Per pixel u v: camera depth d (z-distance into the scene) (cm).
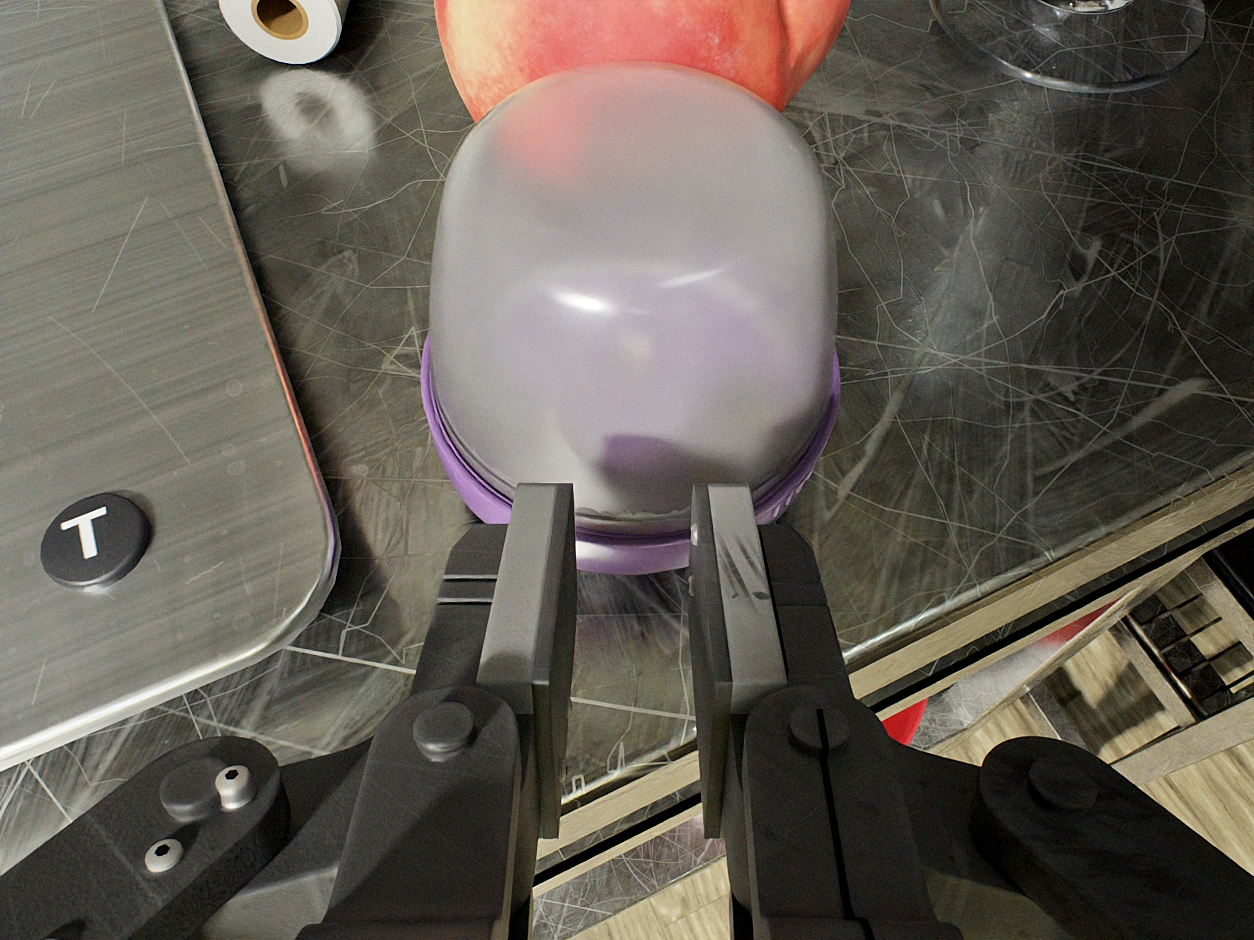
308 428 19.8
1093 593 23.7
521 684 8.3
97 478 16.5
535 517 10.5
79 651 14.9
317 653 17.3
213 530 15.9
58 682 14.6
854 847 6.7
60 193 20.0
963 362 20.6
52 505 16.2
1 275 18.9
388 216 22.9
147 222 19.6
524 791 7.8
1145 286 21.7
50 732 14.3
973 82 25.3
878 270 22.0
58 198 19.9
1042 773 7.1
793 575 10.3
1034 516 18.7
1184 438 19.6
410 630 17.5
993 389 20.2
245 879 6.9
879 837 6.8
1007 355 20.7
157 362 17.7
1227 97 25.1
